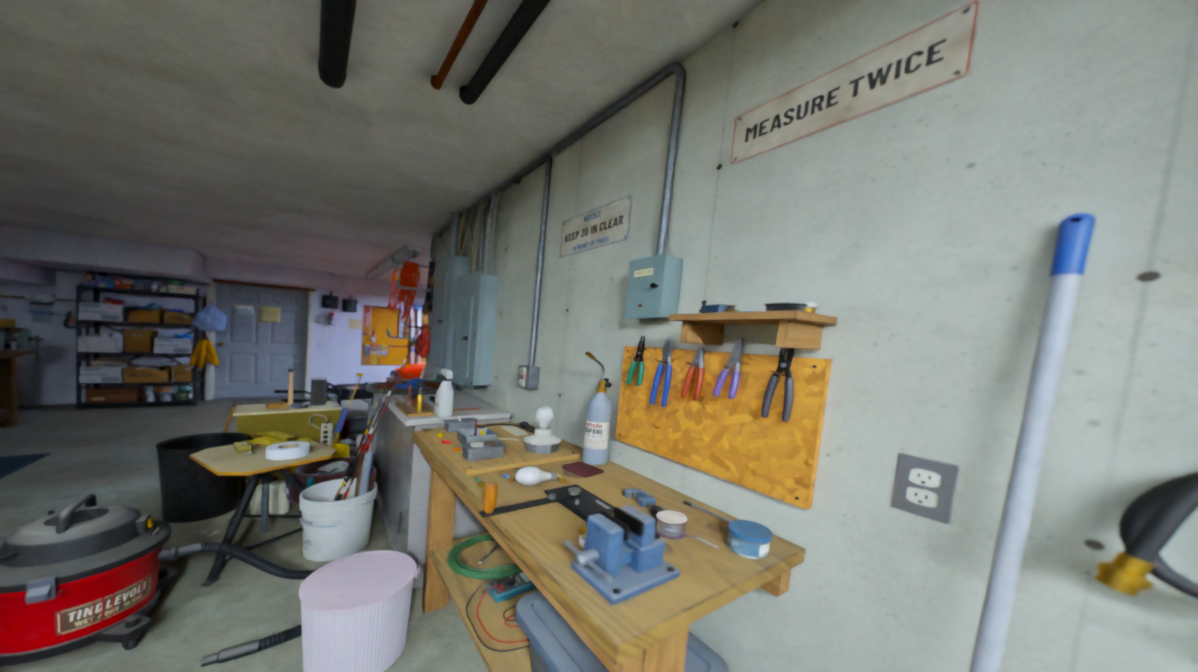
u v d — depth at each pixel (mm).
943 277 581
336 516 1742
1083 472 471
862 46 679
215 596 1495
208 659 1187
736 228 869
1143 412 438
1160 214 434
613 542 554
